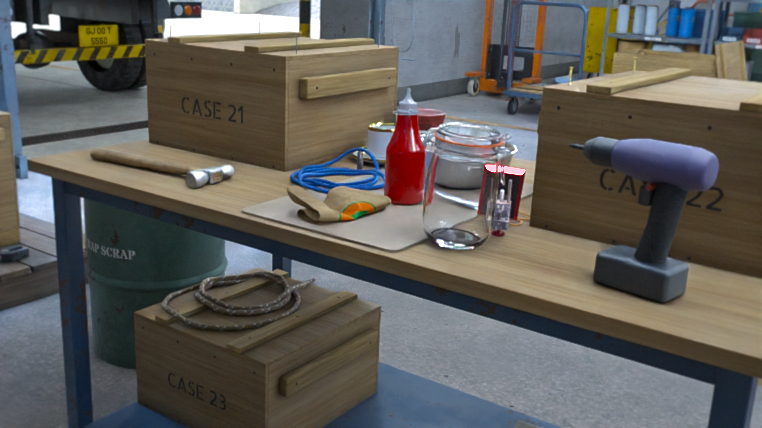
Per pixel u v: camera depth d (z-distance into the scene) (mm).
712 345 937
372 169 1628
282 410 1720
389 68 1861
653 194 1060
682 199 1030
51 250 2912
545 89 1292
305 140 1683
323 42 1785
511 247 1245
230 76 1677
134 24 7162
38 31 6790
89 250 2330
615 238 1273
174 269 2284
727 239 1175
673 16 8217
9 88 4201
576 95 1264
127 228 2228
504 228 1269
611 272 1087
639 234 1249
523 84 7903
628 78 1349
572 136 1281
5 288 2693
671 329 973
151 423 1843
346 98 1772
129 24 7121
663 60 6437
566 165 1297
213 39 1814
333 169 1660
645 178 1045
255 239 1380
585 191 1287
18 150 4307
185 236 2275
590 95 1251
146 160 1603
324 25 7018
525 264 1173
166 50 1766
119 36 7083
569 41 10157
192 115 1763
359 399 1962
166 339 1813
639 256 1070
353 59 1766
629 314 1012
